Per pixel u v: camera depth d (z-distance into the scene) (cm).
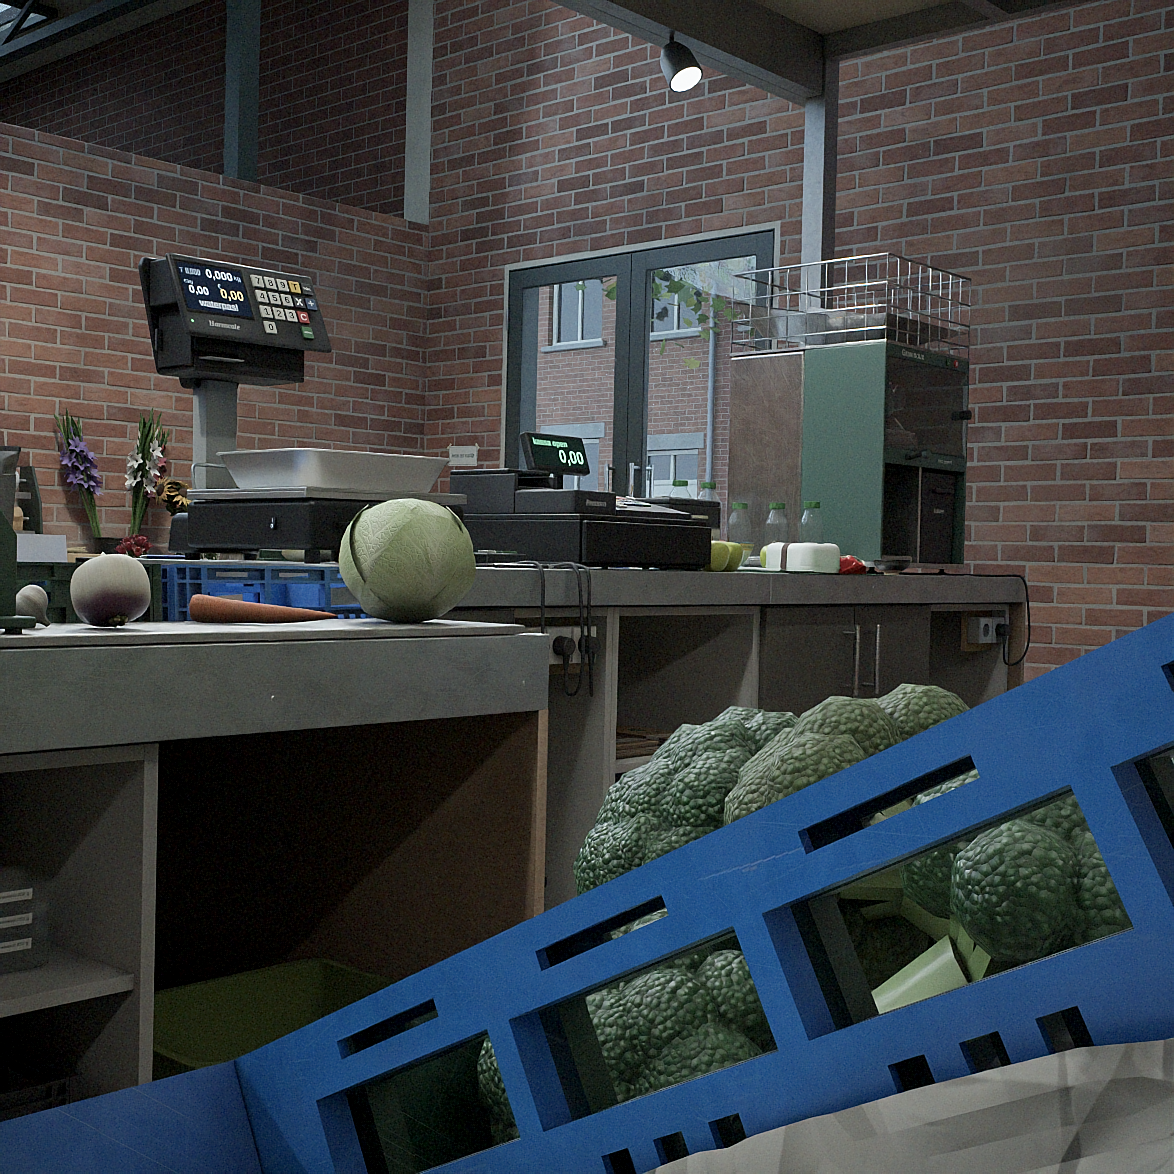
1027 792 33.9
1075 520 553.5
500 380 755.1
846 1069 37.0
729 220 659.7
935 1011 35.4
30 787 189.0
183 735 170.5
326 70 849.9
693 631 354.6
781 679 348.3
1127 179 541.2
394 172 810.4
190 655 170.8
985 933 43.5
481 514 319.8
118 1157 49.6
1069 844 44.0
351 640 187.8
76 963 176.3
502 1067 45.0
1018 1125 33.3
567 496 305.0
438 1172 46.8
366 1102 52.4
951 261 587.8
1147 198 536.1
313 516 262.4
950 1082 34.1
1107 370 545.6
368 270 762.6
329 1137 50.7
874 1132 35.5
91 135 1020.2
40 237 633.4
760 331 447.3
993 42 576.0
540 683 212.9
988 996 34.5
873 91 611.4
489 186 760.7
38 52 1036.3
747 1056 52.3
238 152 709.5
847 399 412.7
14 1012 162.1
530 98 741.6
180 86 948.3
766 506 430.7
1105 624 545.9
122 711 164.7
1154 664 31.9
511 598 280.2
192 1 933.5
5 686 154.8
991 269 576.4
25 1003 163.0
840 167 621.7
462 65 774.8
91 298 651.3
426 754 228.7
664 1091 40.8
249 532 273.5
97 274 653.1
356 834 239.7
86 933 179.8
